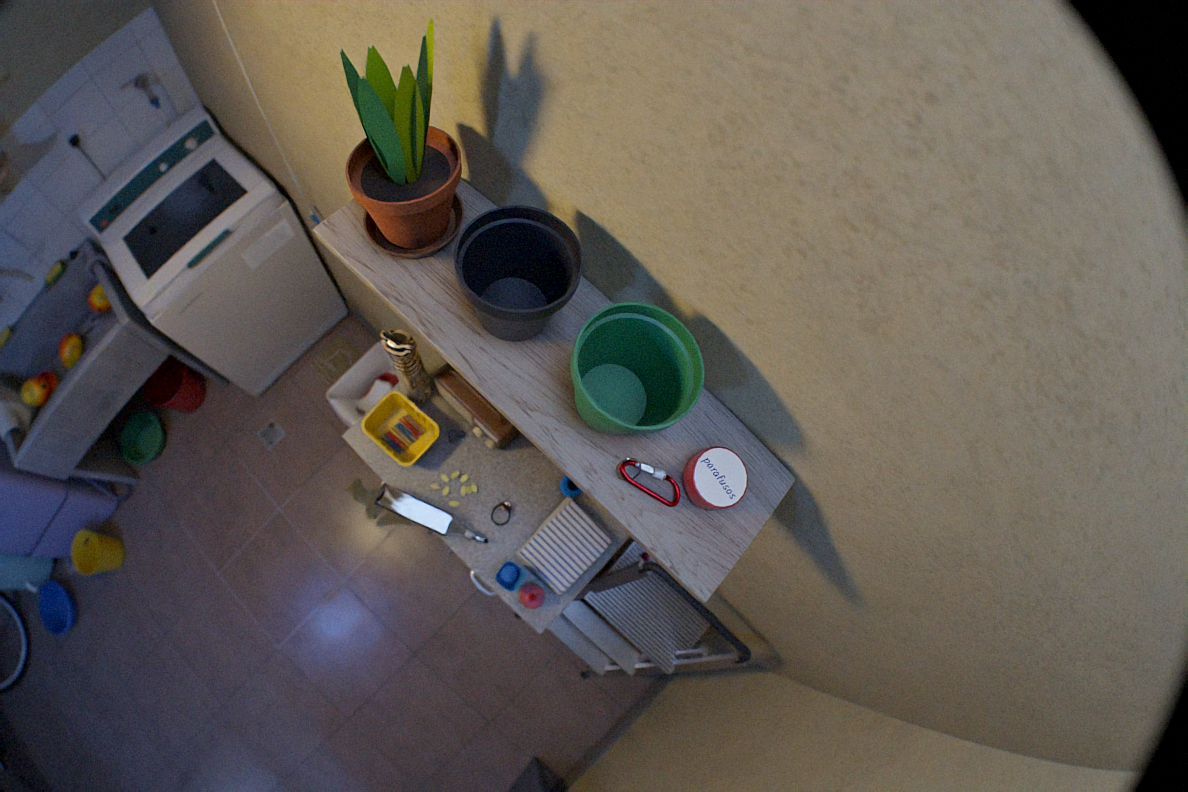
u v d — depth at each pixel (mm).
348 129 701
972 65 122
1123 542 178
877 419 370
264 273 1515
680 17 230
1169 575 123
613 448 522
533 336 542
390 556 1976
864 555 531
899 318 284
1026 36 79
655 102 304
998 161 150
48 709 1550
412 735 1814
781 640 1055
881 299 287
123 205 1208
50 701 1566
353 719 1804
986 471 294
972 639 432
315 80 629
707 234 376
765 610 985
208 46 803
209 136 1307
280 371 2043
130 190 1196
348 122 680
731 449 536
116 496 1784
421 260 552
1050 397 205
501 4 308
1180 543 108
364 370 1951
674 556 503
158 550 1860
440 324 536
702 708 1521
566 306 555
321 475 2020
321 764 1738
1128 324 121
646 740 1626
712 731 1365
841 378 374
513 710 1879
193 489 1942
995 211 172
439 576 1978
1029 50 84
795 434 484
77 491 1554
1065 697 299
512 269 539
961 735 597
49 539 1477
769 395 473
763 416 507
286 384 2093
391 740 1800
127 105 1043
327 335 2162
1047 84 89
